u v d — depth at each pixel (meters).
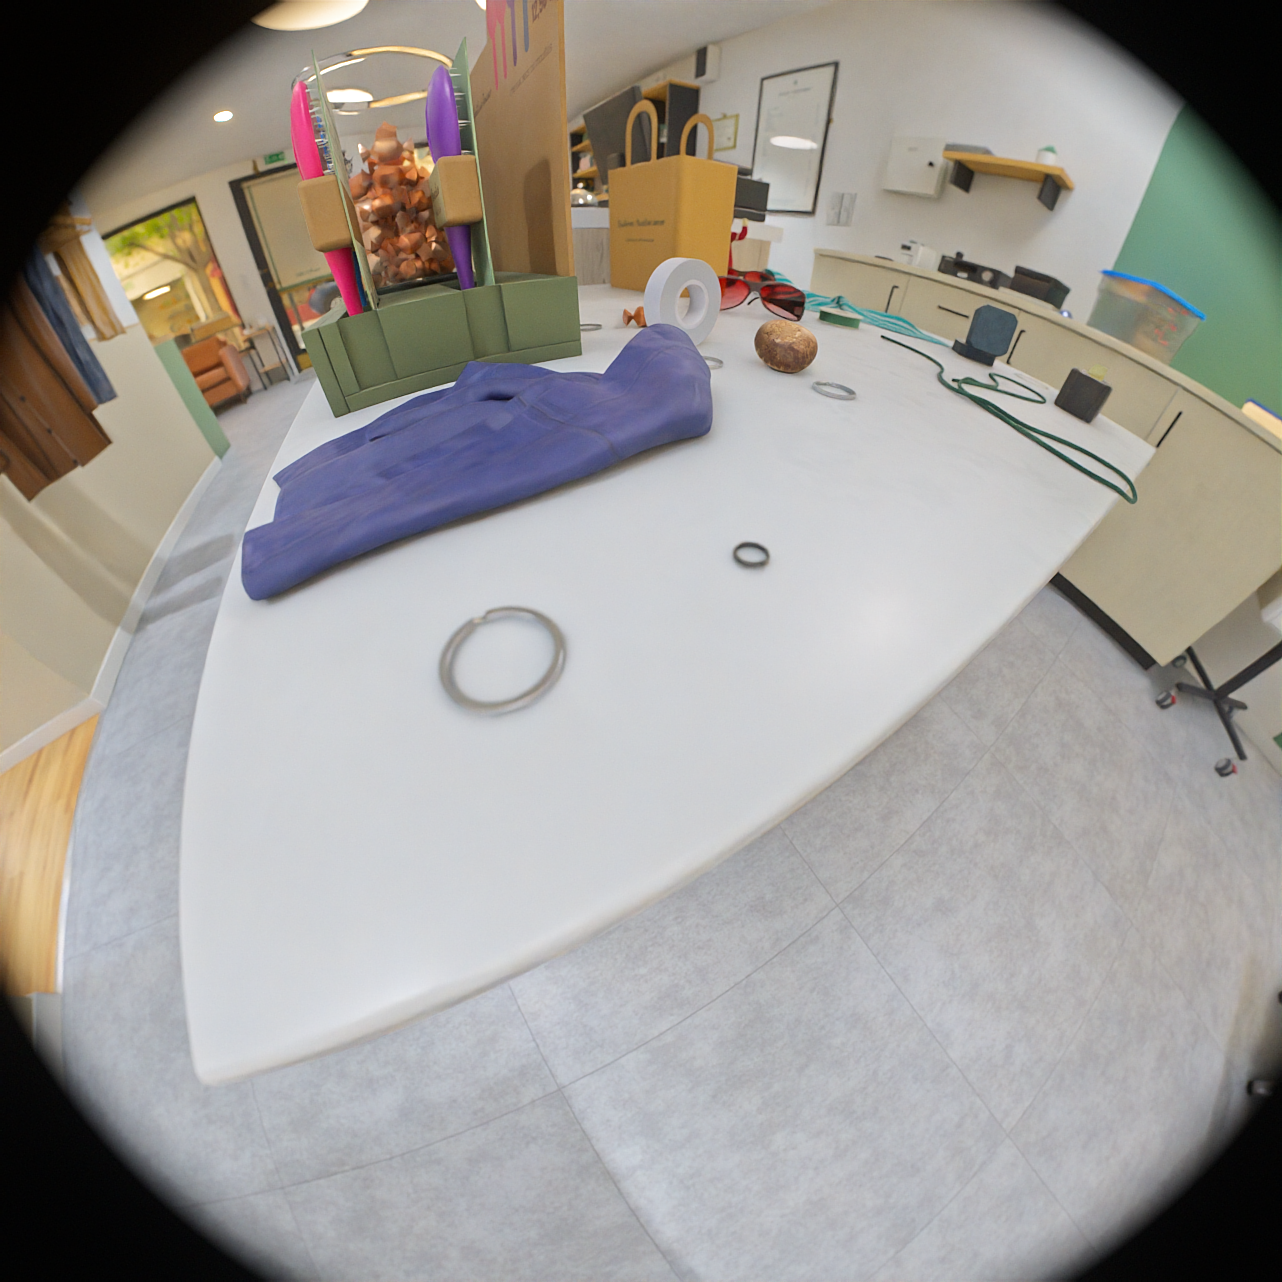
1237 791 0.737
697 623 0.107
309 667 0.092
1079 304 0.957
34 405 0.394
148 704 0.805
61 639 0.638
